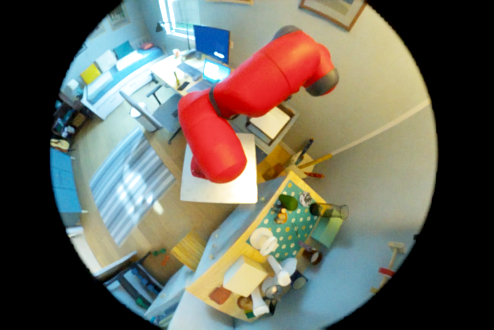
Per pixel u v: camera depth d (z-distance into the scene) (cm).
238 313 26.6
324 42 44.9
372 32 20.4
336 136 90.4
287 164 146.1
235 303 29.6
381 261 14.2
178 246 62.4
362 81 45.0
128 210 102.2
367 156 57.8
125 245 82.9
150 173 126.0
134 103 55.1
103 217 86.4
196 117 20.7
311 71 15.1
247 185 55.2
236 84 16.2
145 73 161.0
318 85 20.9
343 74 51.9
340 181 71.8
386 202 28.3
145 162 129.5
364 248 24.6
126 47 119.7
